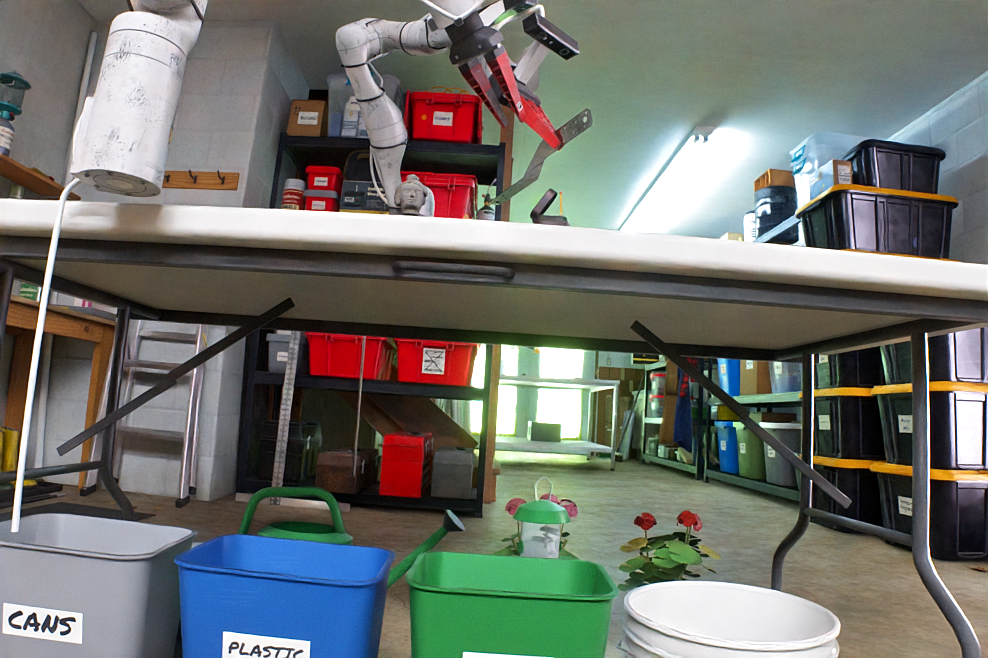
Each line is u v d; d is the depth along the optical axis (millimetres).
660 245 722
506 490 4086
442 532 1269
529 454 8017
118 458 2679
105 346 2701
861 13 2664
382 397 3554
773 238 4258
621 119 3986
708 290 756
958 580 1908
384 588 817
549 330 1333
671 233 6368
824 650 715
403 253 745
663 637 750
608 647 1304
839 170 3143
